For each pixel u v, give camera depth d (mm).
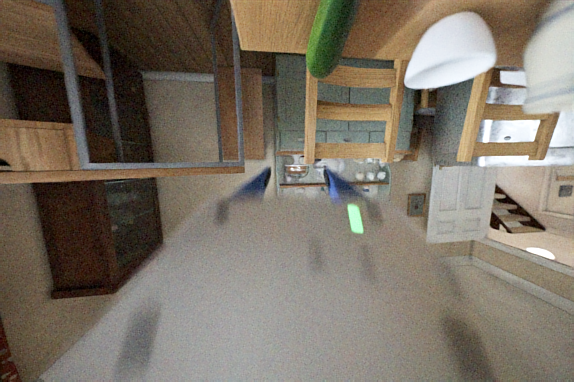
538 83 208
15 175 519
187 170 762
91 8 1038
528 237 3272
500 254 2201
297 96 1514
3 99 1020
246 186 134
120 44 1352
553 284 1794
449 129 1270
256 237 64
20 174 523
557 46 188
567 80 186
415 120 1788
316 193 2068
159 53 1468
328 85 1533
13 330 1032
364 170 2130
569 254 2672
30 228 1118
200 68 1708
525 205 3833
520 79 309
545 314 1646
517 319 1598
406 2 203
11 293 1029
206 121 1876
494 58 210
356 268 51
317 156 660
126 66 1458
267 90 1907
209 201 86
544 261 1841
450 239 2271
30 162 529
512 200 4001
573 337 1431
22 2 495
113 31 1219
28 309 1098
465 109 1096
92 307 1489
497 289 1972
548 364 1245
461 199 2215
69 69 554
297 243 61
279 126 1521
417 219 2345
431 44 224
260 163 2002
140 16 1099
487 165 975
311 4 204
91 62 777
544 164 881
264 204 83
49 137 544
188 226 70
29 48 679
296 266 52
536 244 2999
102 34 900
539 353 1316
